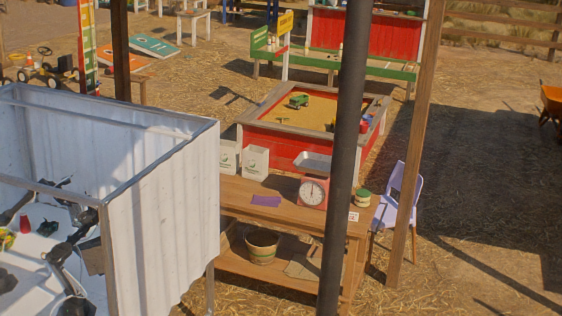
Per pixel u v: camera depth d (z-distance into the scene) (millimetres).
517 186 6221
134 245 2551
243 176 4304
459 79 10101
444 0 3517
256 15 13074
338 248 1444
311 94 7529
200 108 7986
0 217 2968
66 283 2786
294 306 4181
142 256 2643
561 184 6322
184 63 10082
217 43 11586
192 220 3096
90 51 7223
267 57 9154
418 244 5043
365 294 4352
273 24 13348
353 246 3747
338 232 1423
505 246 5071
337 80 9600
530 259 4890
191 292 4265
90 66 7283
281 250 4420
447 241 5110
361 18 1204
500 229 5346
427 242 5080
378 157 6755
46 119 3711
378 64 8970
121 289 2505
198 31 12537
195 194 3060
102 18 13376
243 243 4482
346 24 1227
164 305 2926
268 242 4362
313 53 9390
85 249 3504
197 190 3076
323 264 1478
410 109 8428
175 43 11417
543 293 4443
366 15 1205
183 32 12375
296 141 6094
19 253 3417
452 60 11372
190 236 3125
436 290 4435
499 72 10733
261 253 4147
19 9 14045
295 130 6010
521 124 8099
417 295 4367
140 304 2697
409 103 8685
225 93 8652
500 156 6975
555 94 8007
